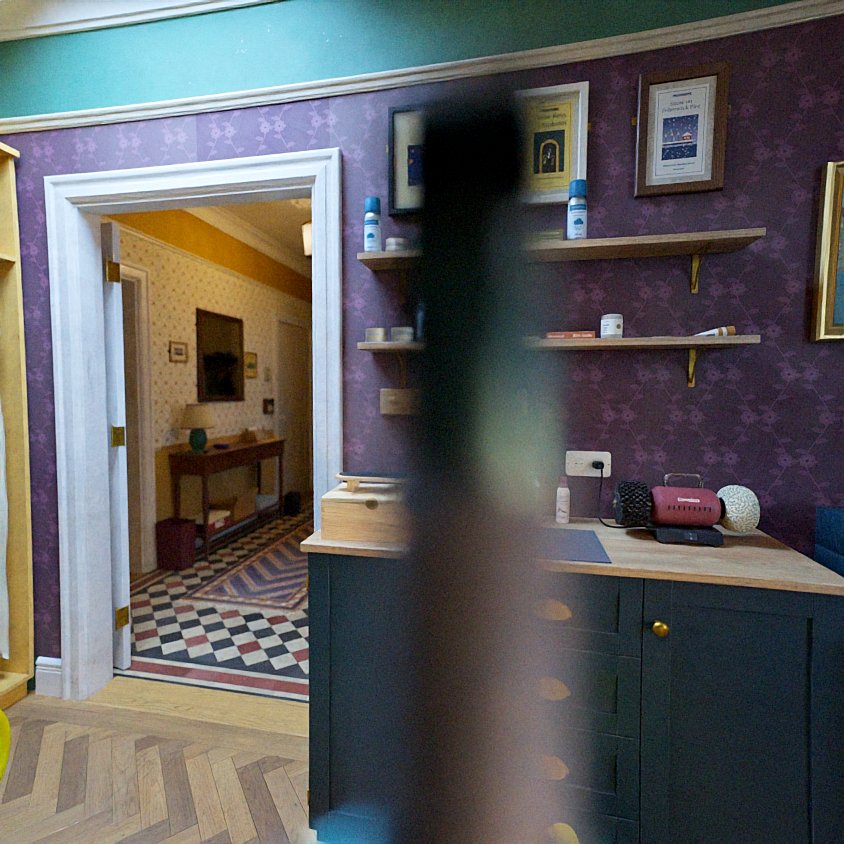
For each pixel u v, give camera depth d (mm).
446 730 68
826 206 1381
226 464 3851
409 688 67
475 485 65
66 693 2050
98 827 1470
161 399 3572
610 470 1562
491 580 65
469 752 66
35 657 2109
